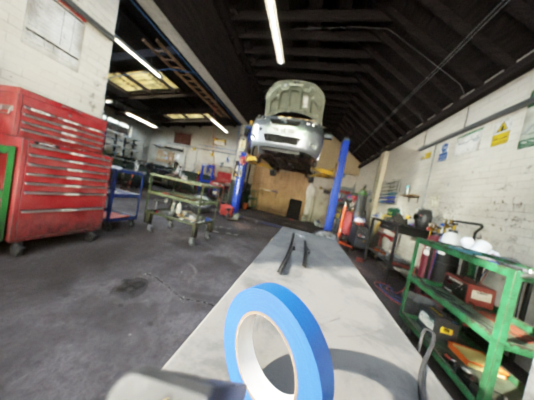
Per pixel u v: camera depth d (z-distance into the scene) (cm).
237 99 546.2
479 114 244.0
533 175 171.1
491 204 204.2
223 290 170.1
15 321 100.2
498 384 111.6
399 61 323.4
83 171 183.2
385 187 468.2
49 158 157.9
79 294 128.6
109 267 167.6
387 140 513.7
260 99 597.7
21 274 135.6
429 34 258.7
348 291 50.4
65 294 126.0
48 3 174.3
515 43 200.4
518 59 206.9
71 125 181.1
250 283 43.5
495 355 89.2
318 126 363.5
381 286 262.1
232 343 20.5
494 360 89.3
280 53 363.7
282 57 372.1
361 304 44.9
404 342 34.3
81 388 78.0
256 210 852.1
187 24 312.9
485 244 158.1
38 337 94.6
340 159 509.4
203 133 964.6
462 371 108.1
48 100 162.7
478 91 240.8
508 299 88.2
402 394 24.0
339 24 361.6
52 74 186.2
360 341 32.1
